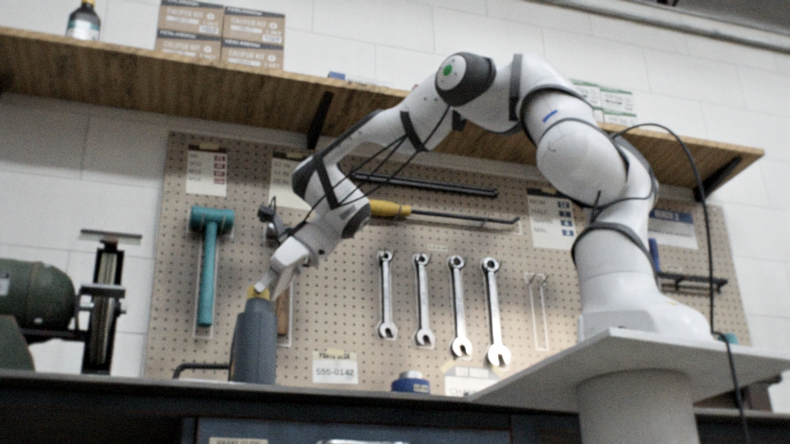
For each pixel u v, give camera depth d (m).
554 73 1.460
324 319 2.233
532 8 2.995
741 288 2.742
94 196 2.203
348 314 2.260
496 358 2.339
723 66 3.177
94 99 2.291
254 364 1.651
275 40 2.319
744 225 2.865
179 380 1.307
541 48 2.925
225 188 2.306
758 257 2.822
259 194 2.330
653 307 1.136
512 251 2.506
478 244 2.480
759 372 1.177
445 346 2.307
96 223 2.174
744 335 2.639
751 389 1.783
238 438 1.336
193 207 2.193
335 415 1.415
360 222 1.756
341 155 1.739
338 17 2.707
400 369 2.238
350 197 1.746
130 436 1.612
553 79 1.445
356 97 2.318
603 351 1.065
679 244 2.714
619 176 1.307
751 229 2.867
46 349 2.005
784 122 3.149
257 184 2.341
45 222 2.134
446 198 2.514
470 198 2.541
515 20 2.944
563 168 1.269
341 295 2.277
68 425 1.518
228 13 2.318
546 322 2.438
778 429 1.678
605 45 3.029
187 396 1.355
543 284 2.490
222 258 2.218
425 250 2.416
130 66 2.164
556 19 3.008
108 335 1.579
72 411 1.303
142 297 2.129
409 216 2.448
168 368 2.054
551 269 2.521
